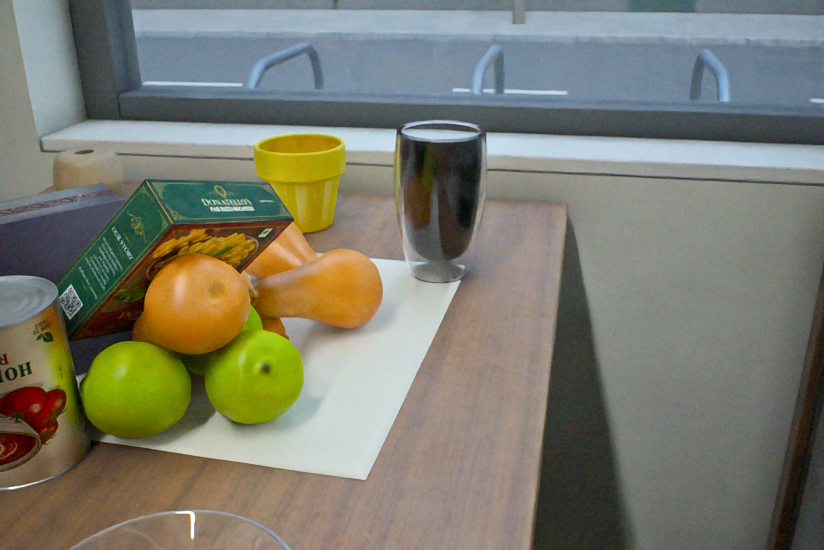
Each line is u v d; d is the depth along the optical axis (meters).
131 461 0.537
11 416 0.491
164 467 0.531
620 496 1.200
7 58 1.126
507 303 0.754
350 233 0.931
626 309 1.085
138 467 0.531
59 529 0.476
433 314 0.735
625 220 1.039
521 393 0.610
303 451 0.545
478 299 0.763
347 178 1.093
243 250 0.608
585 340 1.115
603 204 1.036
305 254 0.757
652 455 1.163
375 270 0.687
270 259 0.757
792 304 1.037
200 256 0.537
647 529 1.213
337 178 0.929
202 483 0.515
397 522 0.479
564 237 0.919
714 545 1.201
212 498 0.501
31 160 1.182
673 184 1.009
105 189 0.643
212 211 0.545
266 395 0.540
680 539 1.209
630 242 1.049
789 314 1.042
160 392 0.531
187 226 0.517
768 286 1.034
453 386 0.620
